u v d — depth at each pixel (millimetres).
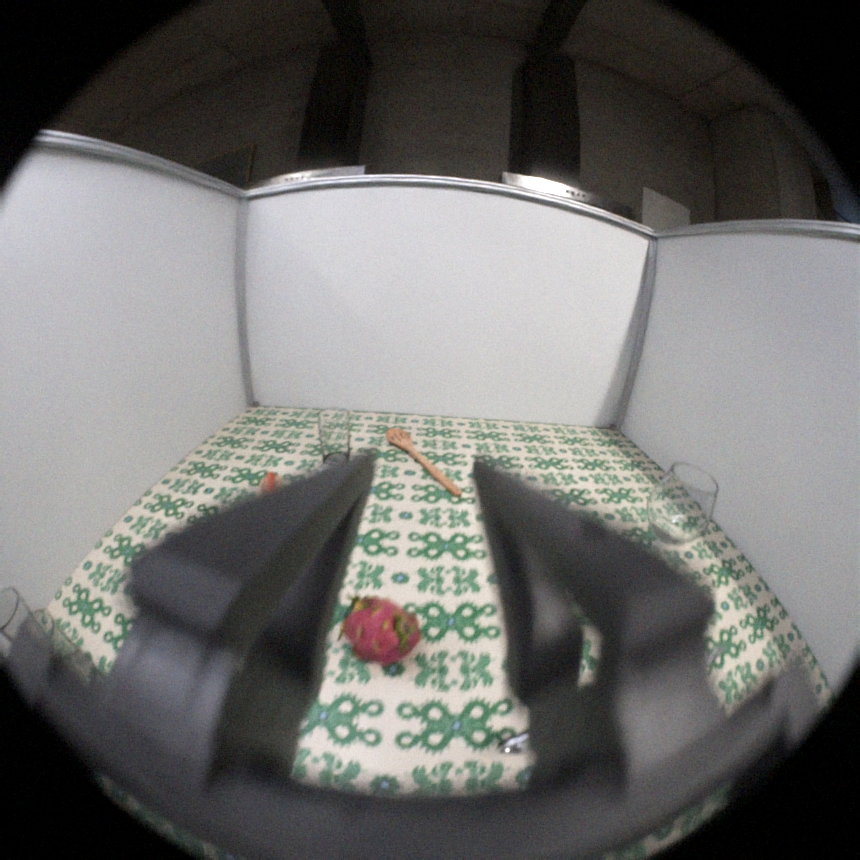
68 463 251
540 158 964
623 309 781
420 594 368
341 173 861
